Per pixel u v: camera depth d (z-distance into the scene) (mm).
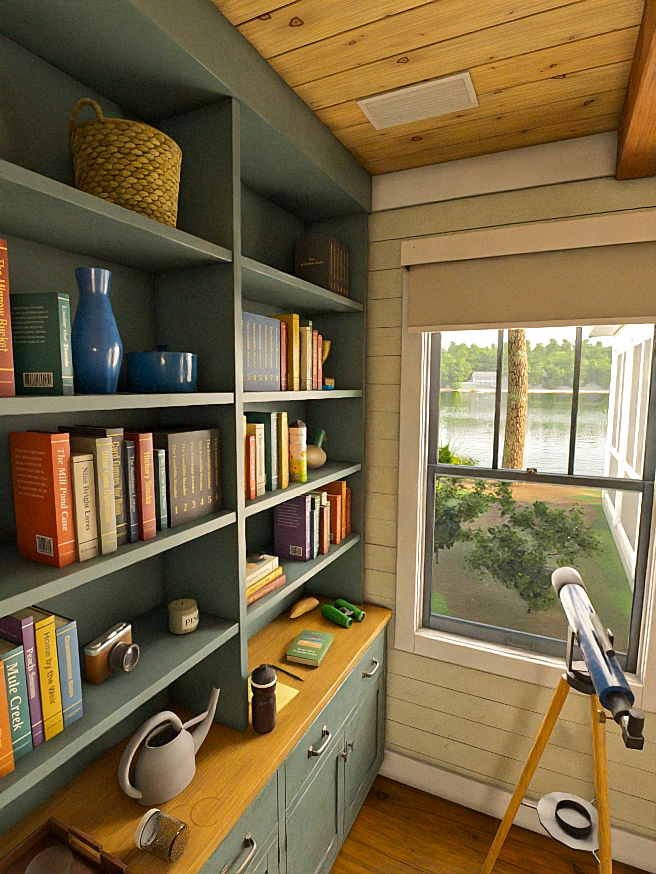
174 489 1110
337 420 2090
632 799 1754
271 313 1864
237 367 1229
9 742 774
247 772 1197
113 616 1258
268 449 1494
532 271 1697
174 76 1065
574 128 1554
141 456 999
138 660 1115
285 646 1794
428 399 1990
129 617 1307
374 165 1850
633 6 1031
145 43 956
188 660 1124
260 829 1224
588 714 1798
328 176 1596
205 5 1020
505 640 1957
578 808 1443
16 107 958
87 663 1016
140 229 936
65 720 885
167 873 935
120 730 1295
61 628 870
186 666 1119
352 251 1980
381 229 1973
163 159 998
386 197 1929
